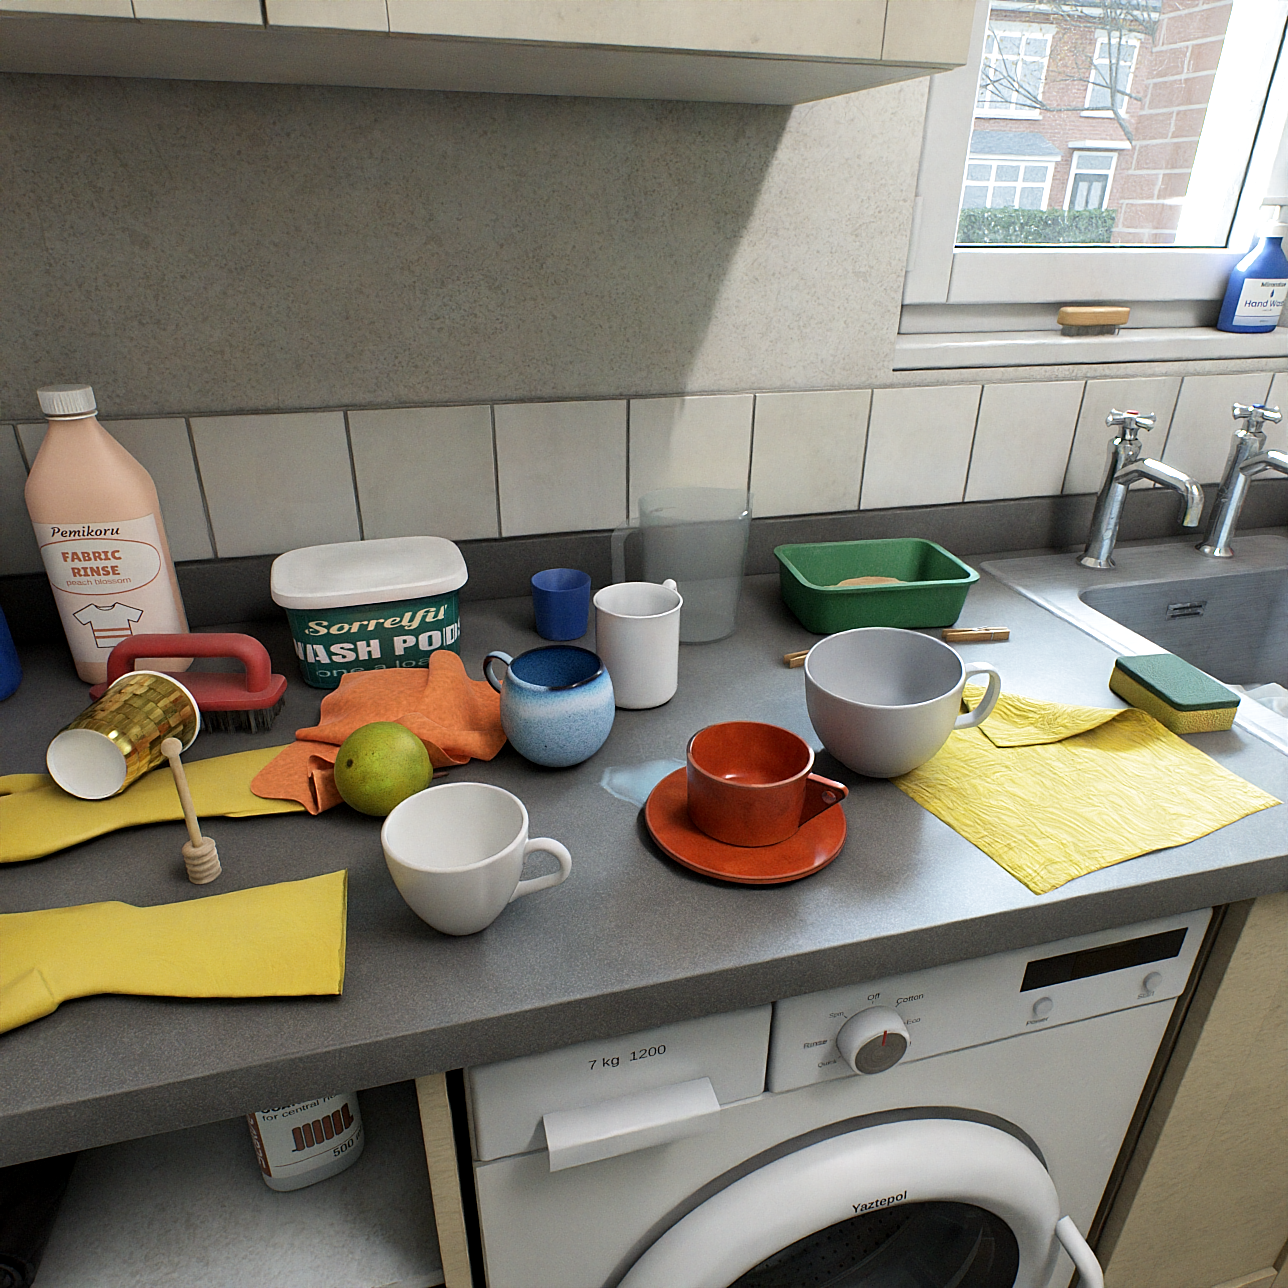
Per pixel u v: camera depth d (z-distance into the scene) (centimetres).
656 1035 61.4
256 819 67.6
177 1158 74.2
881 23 62.8
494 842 60.5
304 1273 66.4
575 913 59.1
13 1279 63.0
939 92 101.7
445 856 60.6
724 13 60.0
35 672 88.0
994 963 67.7
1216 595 116.5
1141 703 83.3
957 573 100.9
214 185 82.4
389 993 53.0
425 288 90.8
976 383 111.0
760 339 102.1
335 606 80.8
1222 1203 94.5
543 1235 68.2
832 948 56.8
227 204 83.3
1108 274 117.0
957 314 116.2
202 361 88.3
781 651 94.1
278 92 80.7
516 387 97.3
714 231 95.7
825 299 102.1
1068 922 62.1
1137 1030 77.8
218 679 79.5
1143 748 77.9
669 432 103.0
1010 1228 78.6
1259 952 73.8
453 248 89.9
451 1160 58.9
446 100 84.3
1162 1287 99.7
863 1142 70.9
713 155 92.5
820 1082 68.6
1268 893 67.0
